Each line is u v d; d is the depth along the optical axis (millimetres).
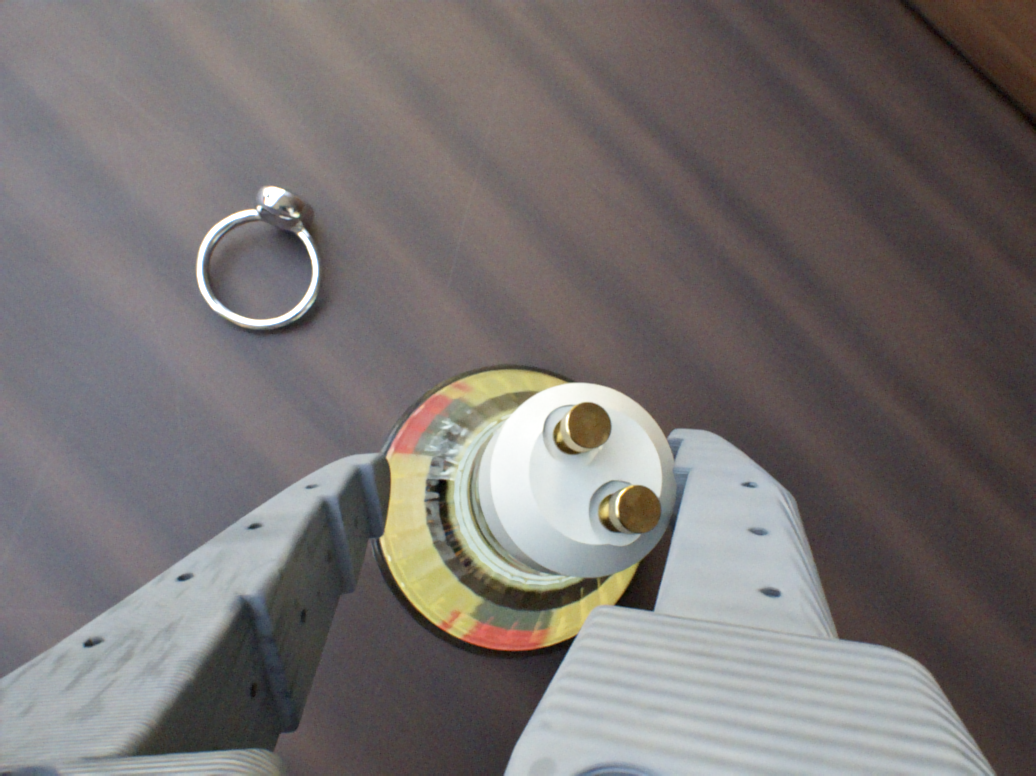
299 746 107
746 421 137
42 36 125
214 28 133
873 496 138
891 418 144
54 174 120
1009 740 132
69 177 120
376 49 139
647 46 153
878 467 140
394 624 114
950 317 153
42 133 121
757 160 152
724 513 71
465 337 129
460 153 137
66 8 128
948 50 172
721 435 135
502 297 132
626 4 155
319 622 78
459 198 135
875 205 156
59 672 55
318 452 118
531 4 149
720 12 160
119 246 119
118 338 116
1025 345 156
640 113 149
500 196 137
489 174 138
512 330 131
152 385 115
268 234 125
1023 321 157
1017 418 150
